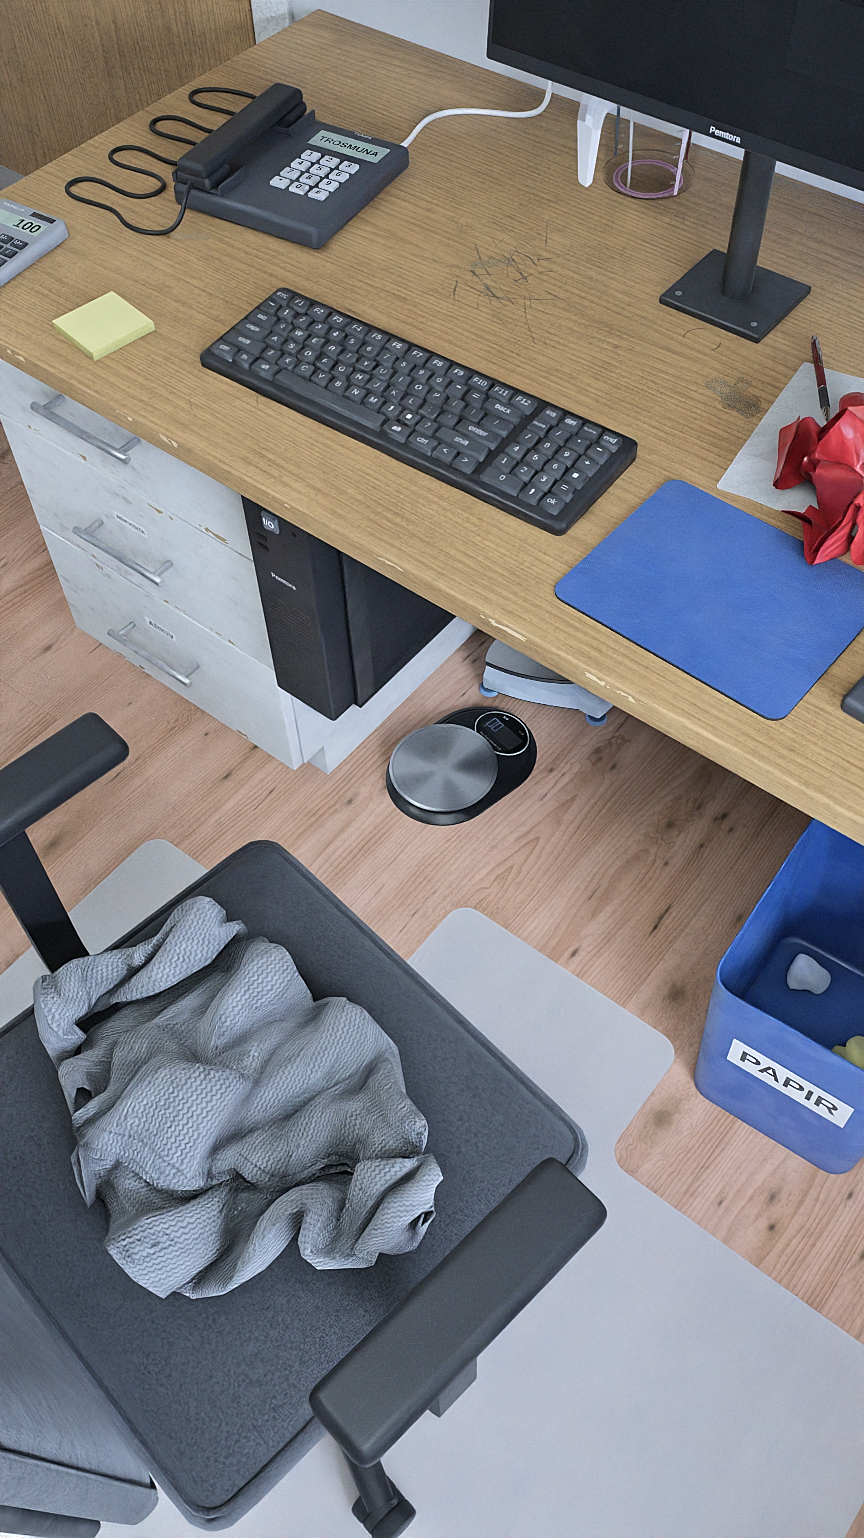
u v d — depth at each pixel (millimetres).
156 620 1792
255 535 1382
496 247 1430
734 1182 1560
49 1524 782
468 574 1138
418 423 1234
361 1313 1043
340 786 1917
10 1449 653
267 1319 1037
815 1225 1528
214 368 1305
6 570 2197
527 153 1543
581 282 1388
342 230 1457
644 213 1462
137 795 1916
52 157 2399
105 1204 1082
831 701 1045
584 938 1758
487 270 1405
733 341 1322
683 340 1325
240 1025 1108
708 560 1135
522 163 1530
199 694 1870
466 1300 846
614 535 1156
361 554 1177
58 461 1656
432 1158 1024
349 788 1914
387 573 1170
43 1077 1164
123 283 1407
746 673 1059
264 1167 1039
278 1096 1068
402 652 1614
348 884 1817
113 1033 1145
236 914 1253
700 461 1217
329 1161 1069
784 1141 1565
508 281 1392
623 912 1781
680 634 1085
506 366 1307
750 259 1311
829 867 1612
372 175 1468
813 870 1625
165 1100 1043
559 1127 1135
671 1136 1595
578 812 1879
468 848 1848
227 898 1269
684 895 1794
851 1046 1611
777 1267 1501
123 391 1298
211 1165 1048
